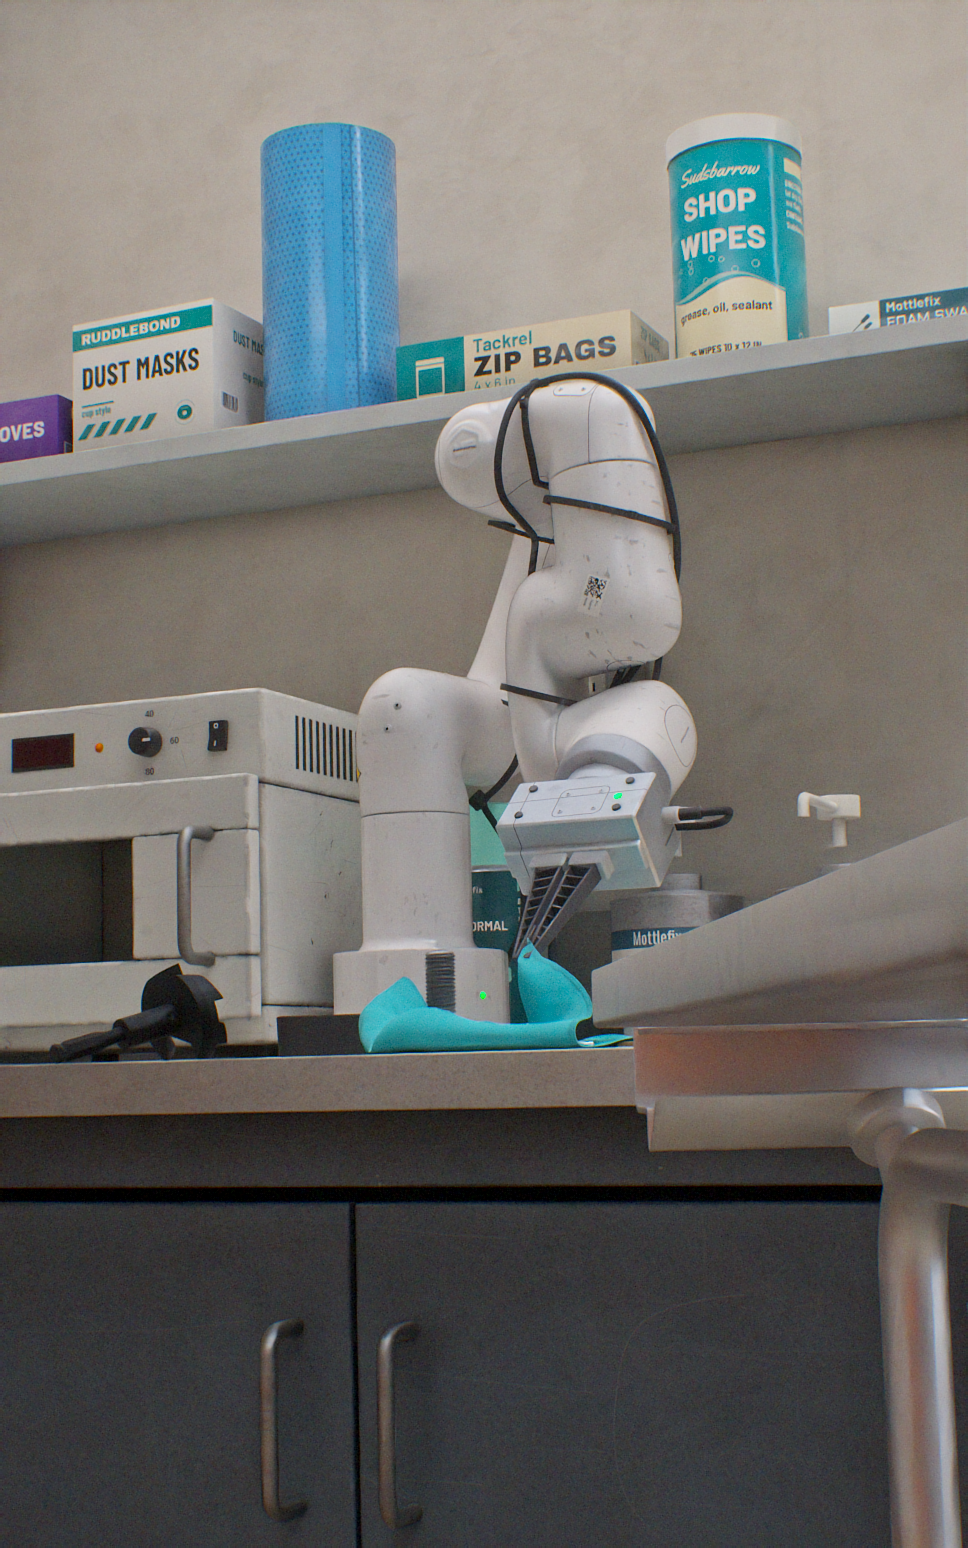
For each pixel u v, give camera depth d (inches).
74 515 83.90
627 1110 50.49
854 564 74.86
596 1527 49.67
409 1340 51.94
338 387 76.45
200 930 65.85
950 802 72.71
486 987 64.99
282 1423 53.00
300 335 76.90
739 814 75.51
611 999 33.96
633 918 69.21
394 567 81.76
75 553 87.43
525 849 59.94
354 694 81.85
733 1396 48.76
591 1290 50.32
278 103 85.97
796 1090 37.42
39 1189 65.62
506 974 67.27
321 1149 53.43
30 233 90.00
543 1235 50.91
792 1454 48.11
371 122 84.23
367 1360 52.31
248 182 86.12
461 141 82.60
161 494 81.21
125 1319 55.00
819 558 75.37
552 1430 50.32
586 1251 50.46
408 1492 51.54
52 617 87.53
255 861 65.83
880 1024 36.30
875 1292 47.79
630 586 62.44
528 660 63.67
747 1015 29.88
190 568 85.25
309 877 68.55
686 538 77.36
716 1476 48.72
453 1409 51.32
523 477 65.35
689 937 26.38
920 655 73.63
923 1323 33.82
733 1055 37.46
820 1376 48.06
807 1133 35.60
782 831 74.84
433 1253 51.94
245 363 79.65
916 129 75.67
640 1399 49.59
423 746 65.82
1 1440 56.03
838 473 75.43
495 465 64.58
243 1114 54.37
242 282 85.73
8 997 68.28
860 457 75.19
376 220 77.95
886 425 74.72
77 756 69.18
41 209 89.91
